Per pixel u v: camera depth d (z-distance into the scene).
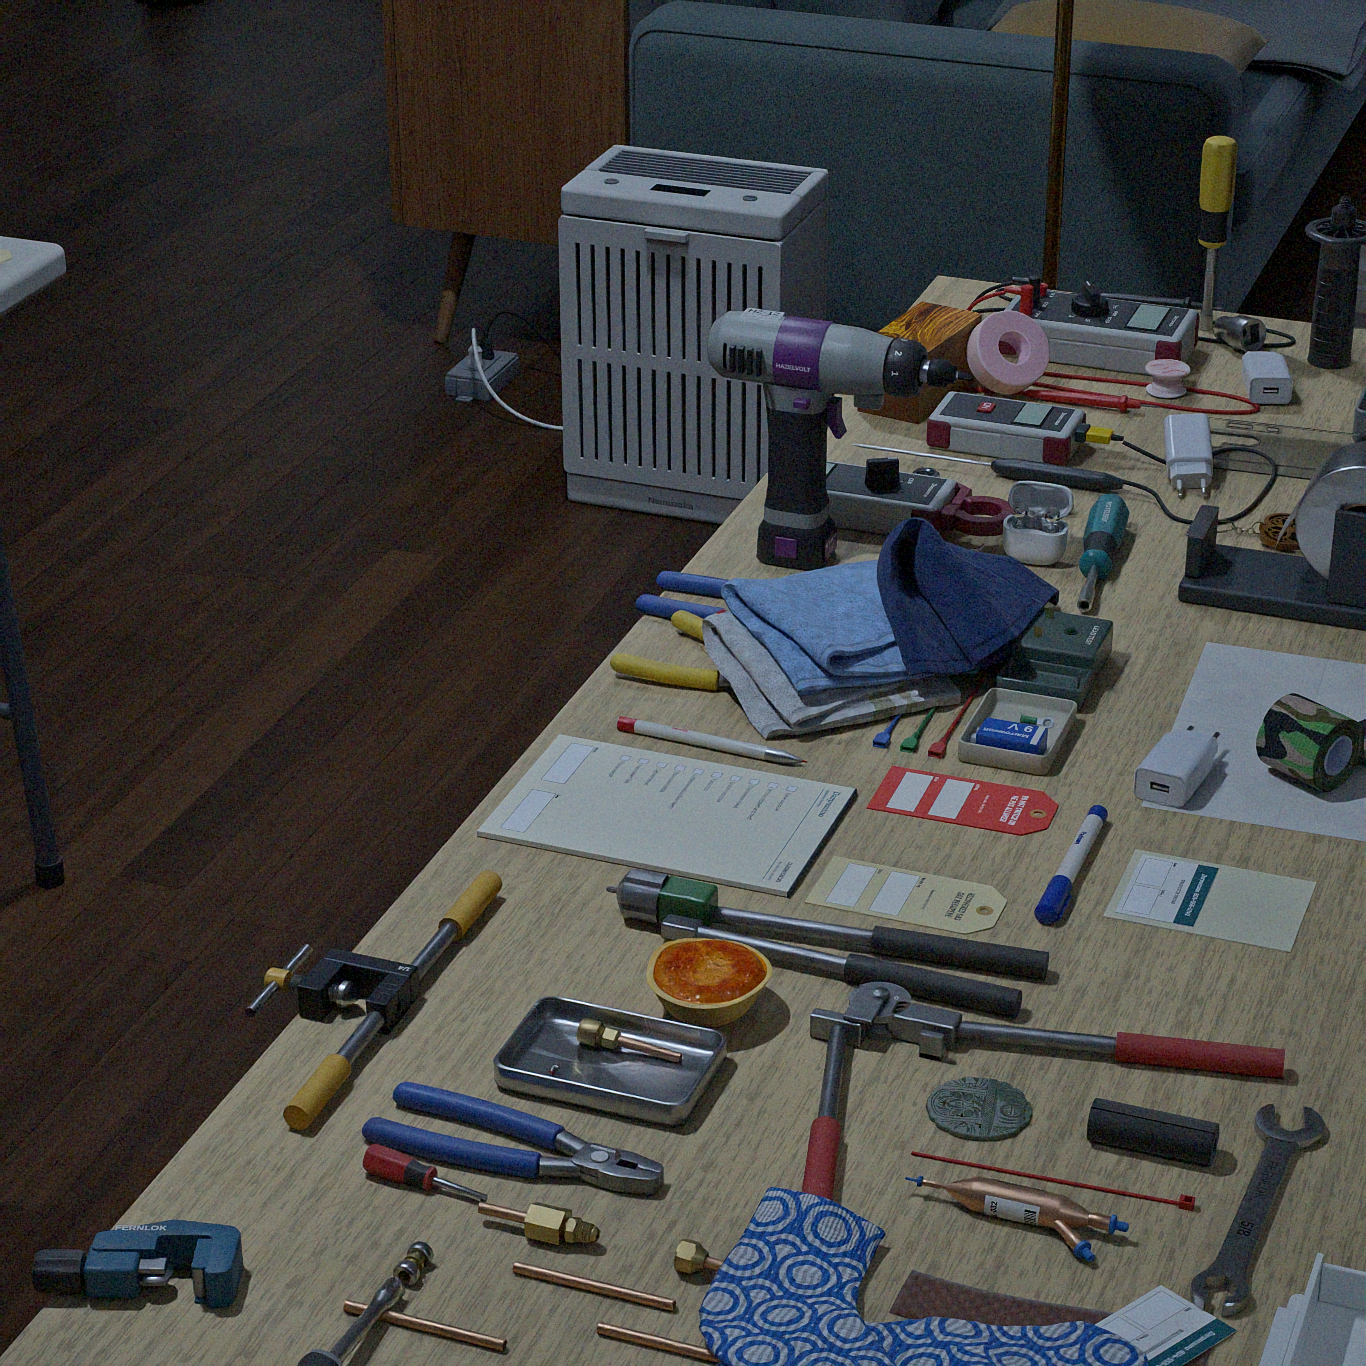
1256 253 4.745
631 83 4.512
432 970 1.899
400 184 4.834
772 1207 1.659
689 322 4.214
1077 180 4.316
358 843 3.588
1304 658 2.258
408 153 4.802
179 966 3.361
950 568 2.201
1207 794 2.084
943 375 2.289
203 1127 1.757
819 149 4.434
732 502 4.322
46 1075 3.182
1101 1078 1.795
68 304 5.121
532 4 4.614
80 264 5.288
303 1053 1.821
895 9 4.706
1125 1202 1.693
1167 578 2.376
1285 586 2.327
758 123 4.449
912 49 4.343
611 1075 1.793
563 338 4.296
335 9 6.669
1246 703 2.197
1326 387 2.710
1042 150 4.313
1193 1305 1.614
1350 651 2.268
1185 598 2.336
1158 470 2.555
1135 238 4.324
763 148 4.464
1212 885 1.980
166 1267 1.622
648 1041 1.823
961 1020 1.825
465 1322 1.606
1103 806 2.071
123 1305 1.619
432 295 5.150
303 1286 1.632
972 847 2.025
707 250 4.156
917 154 4.384
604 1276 1.639
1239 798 2.079
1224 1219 1.679
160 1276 1.619
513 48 4.658
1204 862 2.005
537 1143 1.736
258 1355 1.584
